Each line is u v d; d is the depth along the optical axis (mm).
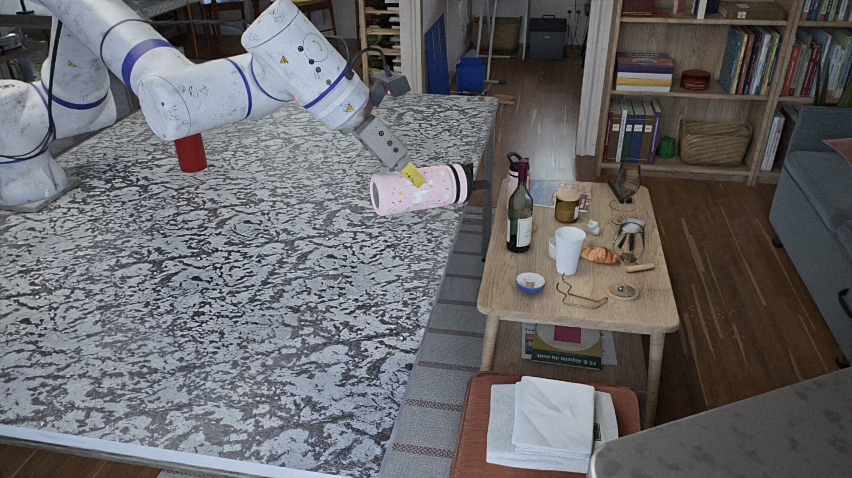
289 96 1038
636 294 1850
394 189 1092
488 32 5481
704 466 647
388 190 1088
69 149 2095
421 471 1850
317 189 1800
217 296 1356
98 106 1740
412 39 3682
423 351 2307
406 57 3762
